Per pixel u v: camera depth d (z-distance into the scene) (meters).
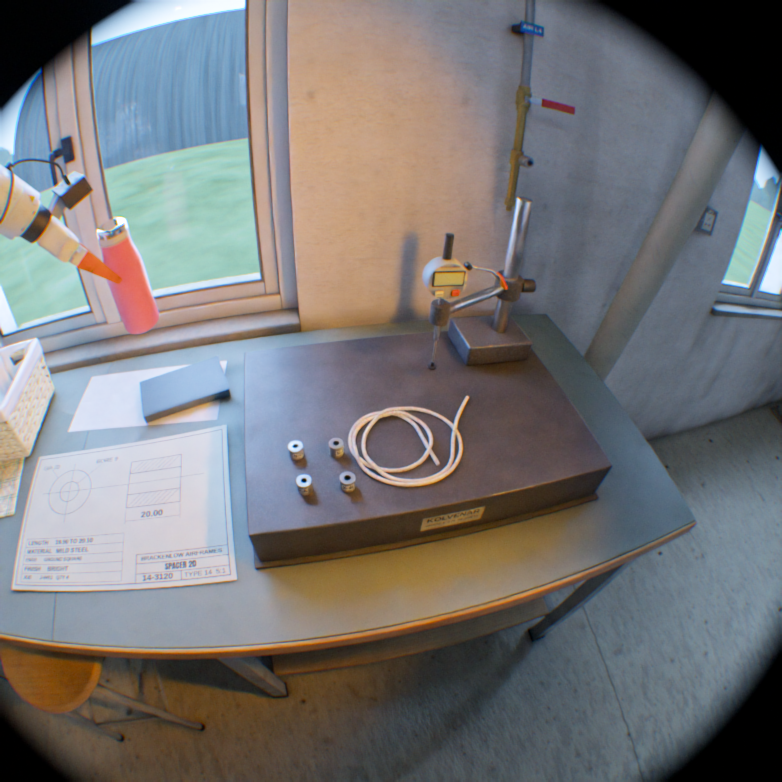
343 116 0.656
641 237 0.954
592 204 0.867
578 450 0.612
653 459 0.706
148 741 0.860
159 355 0.900
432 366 0.692
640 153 0.761
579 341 1.202
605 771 0.780
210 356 0.895
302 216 0.795
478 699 1.035
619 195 0.852
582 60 0.581
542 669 1.088
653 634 1.115
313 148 0.694
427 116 0.679
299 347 0.775
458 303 0.628
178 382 0.801
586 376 0.878
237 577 0.549
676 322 1.228
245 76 0.594
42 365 0.742
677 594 1.212
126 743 0.835
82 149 0.593
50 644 0.424
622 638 1.127
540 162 0.777
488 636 1.187
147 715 0.926
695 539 1.376
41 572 0.503
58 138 0.550
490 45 0.565
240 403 0.793
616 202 0.867
